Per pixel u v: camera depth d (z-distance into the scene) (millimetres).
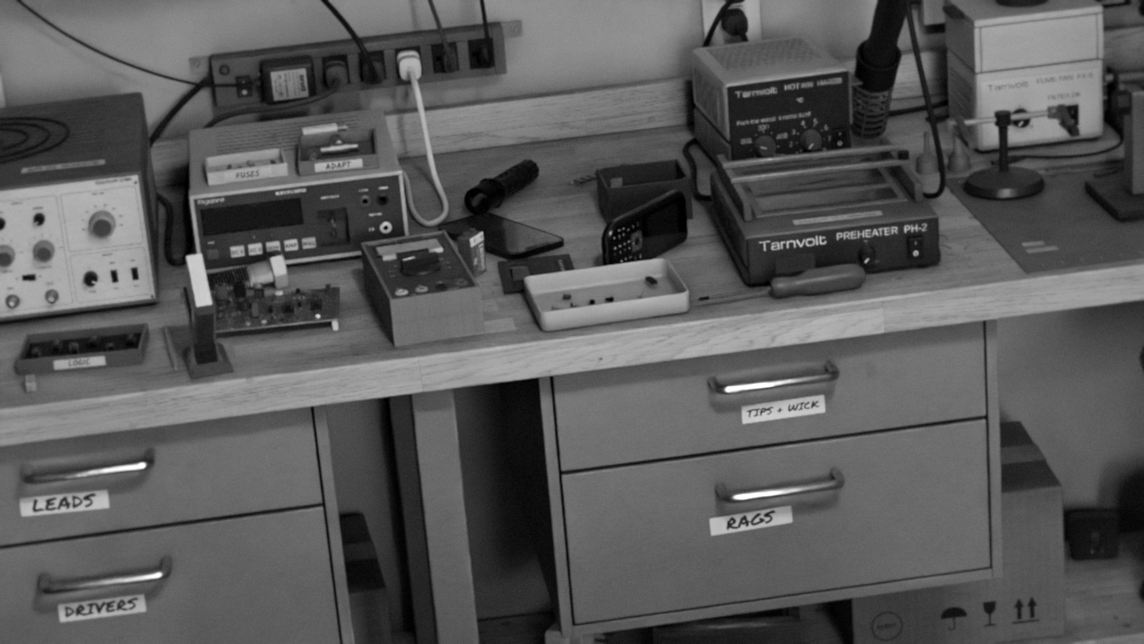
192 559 2689
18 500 2641
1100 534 3456
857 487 2766
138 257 2781
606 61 3244
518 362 2628
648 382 2693
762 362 2703
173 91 3181
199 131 3064
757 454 2737
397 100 3224
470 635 2766
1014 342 3448
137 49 3158
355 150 2924
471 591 2749
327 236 2895
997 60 3016
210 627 2717
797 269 2704
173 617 2707
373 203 2869
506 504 3425
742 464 2738
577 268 2812
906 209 2725
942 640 3266
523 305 2721
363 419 3358
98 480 2646
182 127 3198
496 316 2698
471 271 2803
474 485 3410
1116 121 3098
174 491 2661
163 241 3005
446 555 2731
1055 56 3024
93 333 2715
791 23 3260
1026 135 3051
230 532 2684
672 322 2643
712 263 2793
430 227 2975
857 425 2741
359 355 2628
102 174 2748
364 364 2607
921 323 2674
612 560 2755
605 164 3139
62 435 2587
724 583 2782
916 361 2726
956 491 2783
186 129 3199
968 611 3255
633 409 2700
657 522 2747
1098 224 2803
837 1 3259
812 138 3010
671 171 2985
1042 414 3489
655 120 3254
